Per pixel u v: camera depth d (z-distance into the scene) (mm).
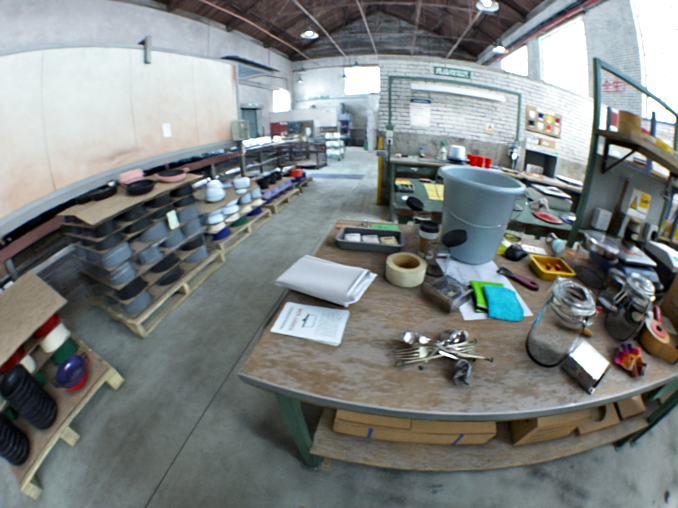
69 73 1172
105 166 2082
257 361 433
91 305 1685
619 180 580
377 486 728
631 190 564
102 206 1267
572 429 499
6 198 882
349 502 669
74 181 1699
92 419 777
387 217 3482
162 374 1205
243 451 868
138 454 712
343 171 6851
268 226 3289
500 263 716
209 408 1057
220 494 652
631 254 491
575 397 267
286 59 12783
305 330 503
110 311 1500
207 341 1497
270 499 669
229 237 2673
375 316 543
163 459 736
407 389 372
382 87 3119
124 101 2071
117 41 3359
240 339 1534
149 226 1555
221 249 2542
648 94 311
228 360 1369
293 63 13647
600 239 524
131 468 628
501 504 513
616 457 380
